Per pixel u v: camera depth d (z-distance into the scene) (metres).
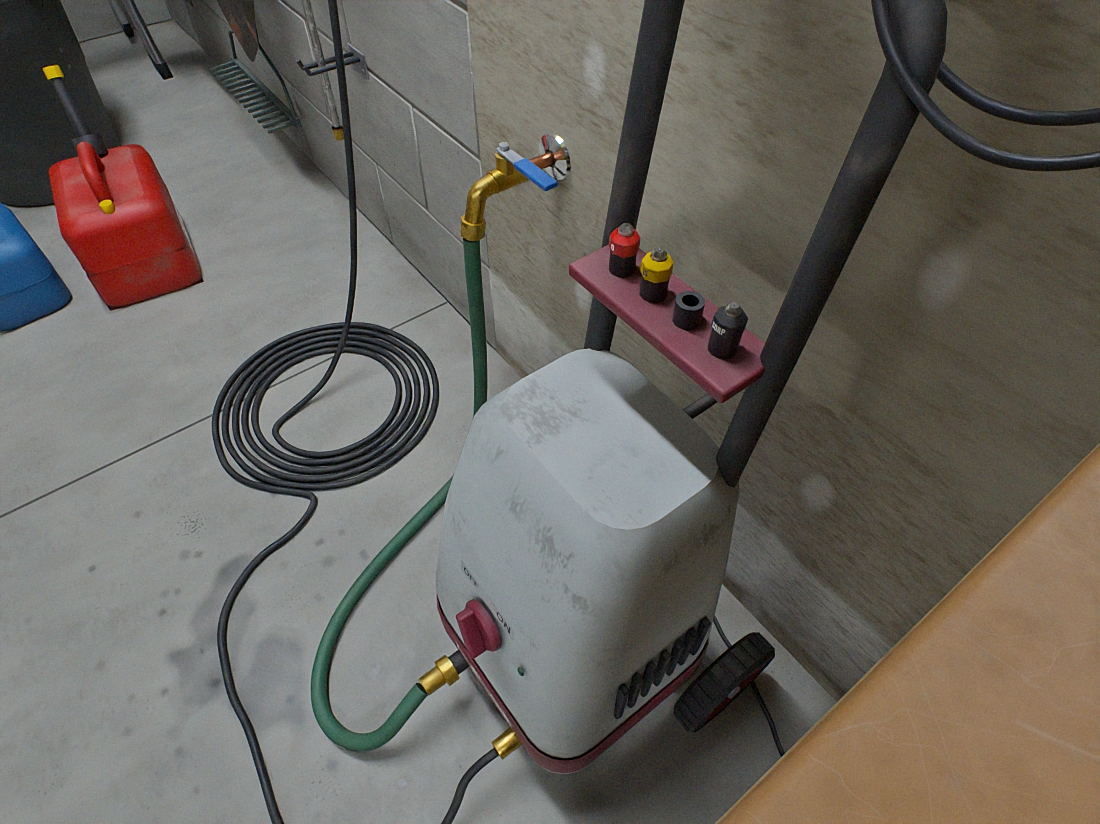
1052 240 0.436
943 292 0.513
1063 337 0.459
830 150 0.532
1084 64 0.380
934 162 0.472
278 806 0.842
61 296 1.375
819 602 0.841
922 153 0.476
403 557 1.051
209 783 0.857
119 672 0.942
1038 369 0.483
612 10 0.647
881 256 0.541
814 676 0.937
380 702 0.919
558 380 0.613
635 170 0.504
